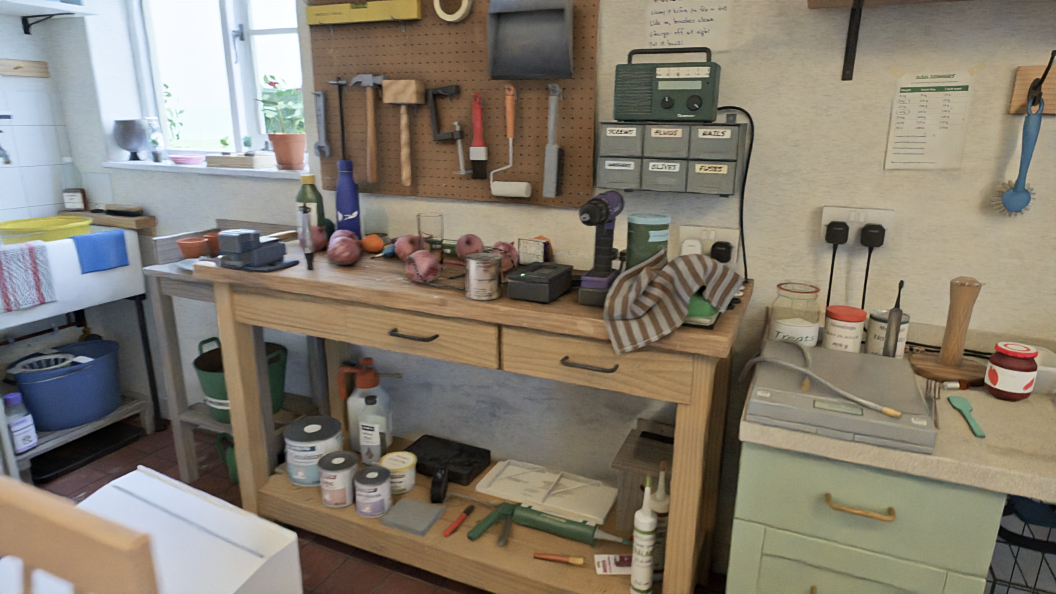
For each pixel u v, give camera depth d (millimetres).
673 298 1221
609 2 1592
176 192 2399
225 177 2275
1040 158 1321
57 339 2635
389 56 1855
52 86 2507
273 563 1375
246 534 1436
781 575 1171
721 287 1215
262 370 1996
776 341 1370
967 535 1016
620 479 1672
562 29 1591
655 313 1240
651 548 1424
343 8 1841
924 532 1042
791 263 1570
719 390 1636
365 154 1975
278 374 2177
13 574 1397
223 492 2226
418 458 2006
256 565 1345
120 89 2515
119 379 2565
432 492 1782
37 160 2483
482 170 1783
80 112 2507
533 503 1808
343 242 1639
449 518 1753
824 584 1141
